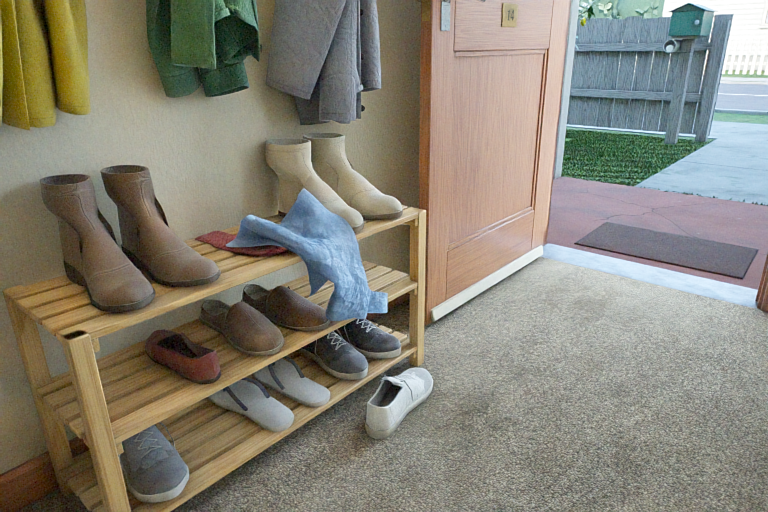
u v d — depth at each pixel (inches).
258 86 53.06
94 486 42.84
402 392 53.66
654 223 112.12
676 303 77.73
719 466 47.84
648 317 73.88
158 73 45.43
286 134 56.96
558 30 81.02
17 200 39.76
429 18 58.55
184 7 40.27
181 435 48.74
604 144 197.41
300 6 49.21
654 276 86.29
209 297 54.29
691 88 204.76
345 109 52.79
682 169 159.16
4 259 39.98
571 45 139.16
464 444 50.87
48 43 37.28
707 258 92.79
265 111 54.33
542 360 64.19
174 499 41.51
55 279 41.22
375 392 58.67
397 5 65.16
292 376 55.86
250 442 47.39
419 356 62.92
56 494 45.77
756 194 132.28
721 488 45.48
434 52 59.99
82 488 42.75
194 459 45.52
